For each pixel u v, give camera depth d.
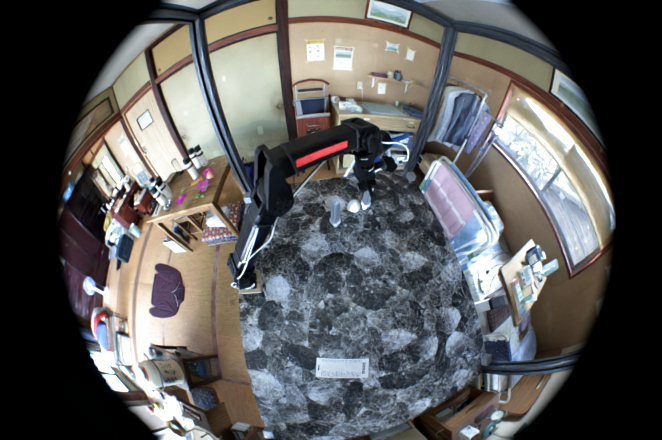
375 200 0.704
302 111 1.487
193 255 1.309
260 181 0.292
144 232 1.377
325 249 0.570
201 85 0.248
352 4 0.563
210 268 1.257
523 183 0.805
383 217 0.654
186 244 1.343
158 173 1.528
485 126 0.910
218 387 0.613
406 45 0.991
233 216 1.408
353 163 1.313
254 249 0.350
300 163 0.275
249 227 0.317
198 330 0.895
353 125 0.309
